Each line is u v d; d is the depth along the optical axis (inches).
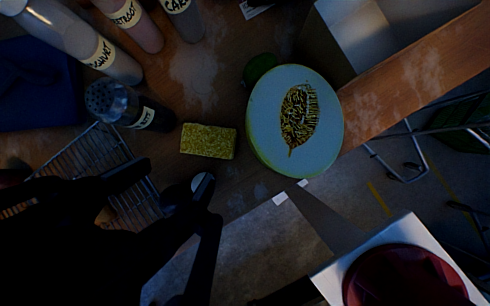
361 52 8.10
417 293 6.48
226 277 45.74
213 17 8.91
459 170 38.96
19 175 9.49
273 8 8.56
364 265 7.98
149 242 2.19
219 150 7.81
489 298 33.30
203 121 9.10
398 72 7.98
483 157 38.36
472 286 7.84
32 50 9.47
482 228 34.70
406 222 8.09
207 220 3.02
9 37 10.34
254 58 6.98
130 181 4.13
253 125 5.07
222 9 8.85
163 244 2.41
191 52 9.08
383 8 7.80
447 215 39.44
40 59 9.49
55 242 2.03
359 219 41.62
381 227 8.41
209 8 8.92
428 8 6.45
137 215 9.65
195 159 9.19
